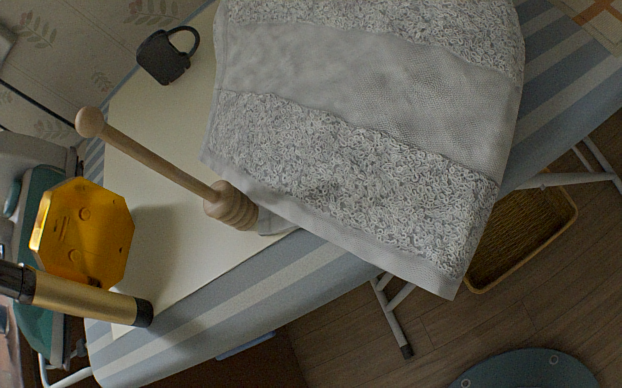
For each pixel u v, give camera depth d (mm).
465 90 127
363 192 143
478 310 860
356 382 943
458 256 126
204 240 207
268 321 172
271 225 181
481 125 126
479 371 759
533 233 846
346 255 163
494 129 125
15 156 297
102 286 219
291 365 1003
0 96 361
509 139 127
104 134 116
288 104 160
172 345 193
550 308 759
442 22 128
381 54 141
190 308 196
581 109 128
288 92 162
